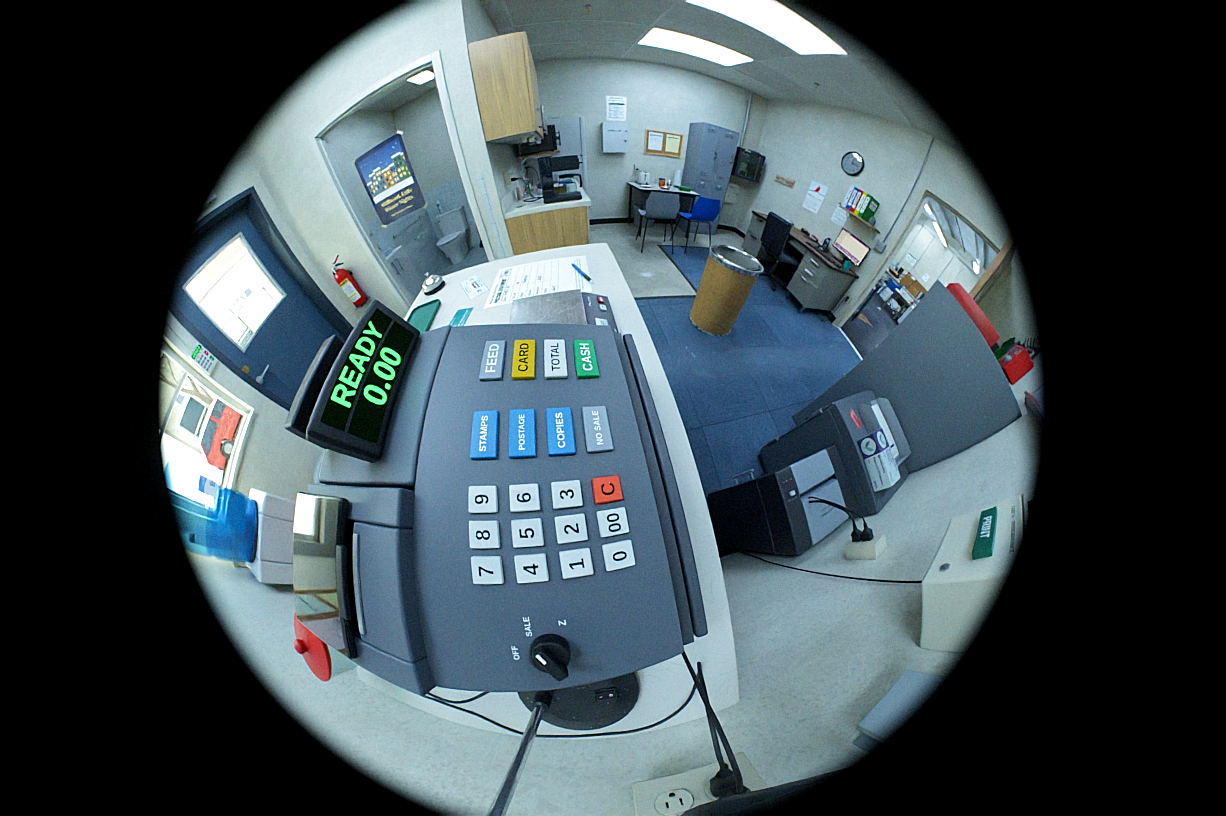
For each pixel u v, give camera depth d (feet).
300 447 2.325
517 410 0.597
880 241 2.952
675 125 5.541
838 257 5.076
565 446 0.575
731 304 4.684
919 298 5.952
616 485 0.548
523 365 0.678
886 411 1.856
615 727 0.345
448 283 1.917
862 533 0.974
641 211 7.425
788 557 1.793
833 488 1.740
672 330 5.767
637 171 7.438
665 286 6.866
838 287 5.098
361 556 0.281
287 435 1.999
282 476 1.672
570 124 4.334
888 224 2.370
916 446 1.349
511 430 0.564
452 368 0.630
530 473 0.530
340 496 0.346
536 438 0.582
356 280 3.451
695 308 5.581
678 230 9.978
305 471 2.342
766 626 0.859
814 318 6.473
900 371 1.626
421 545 0.367
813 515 1.636
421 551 0.360
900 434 1.582
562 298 1.352
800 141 3.579
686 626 0.424
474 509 0.441
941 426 0.916
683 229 9.905
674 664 0.526
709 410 4.562
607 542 0.480
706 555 0.776
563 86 3.715
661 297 6.516
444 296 1.783
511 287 1.739
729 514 2.858
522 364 0.679
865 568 0.744
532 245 4.528
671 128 5.700
